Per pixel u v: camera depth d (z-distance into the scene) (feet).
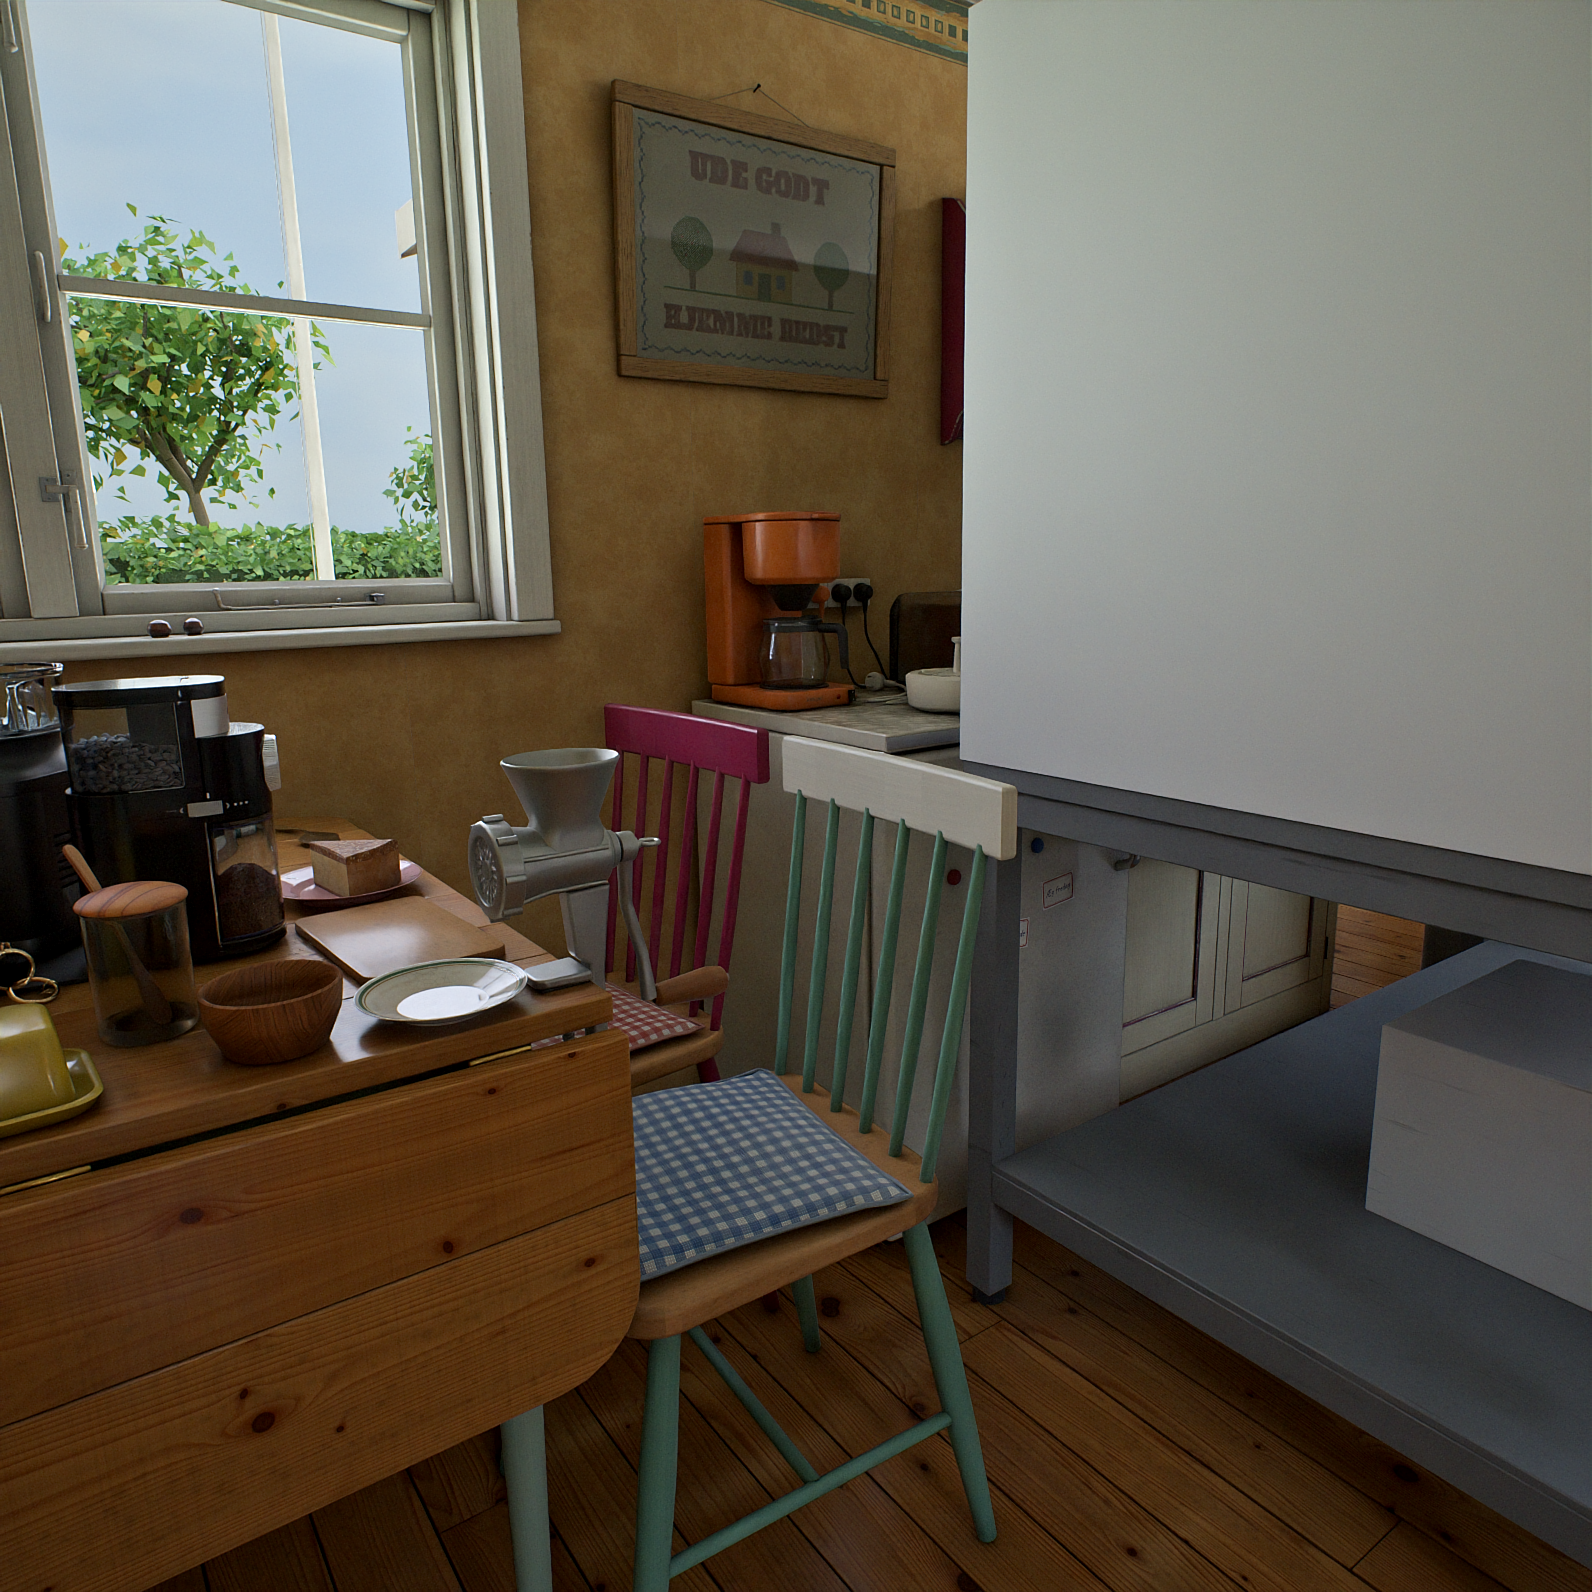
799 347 6.741
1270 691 3.750
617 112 5.784
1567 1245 4.207
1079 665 4.395
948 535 7.706
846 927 5.615
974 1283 5.496
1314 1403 4.791
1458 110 3.071
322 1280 2.612
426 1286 2.766
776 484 6.838
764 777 4.882
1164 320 3.891
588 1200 3.000
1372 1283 4.358
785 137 6.362
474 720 5.969
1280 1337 4.111
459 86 5.564
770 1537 4.182
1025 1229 6.073
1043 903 5.949
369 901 3.937
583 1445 4.637
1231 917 7.887
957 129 7.220
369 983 3.006
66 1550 2.379
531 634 5.967
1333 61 3.321
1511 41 2.950
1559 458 2.985
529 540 5.886
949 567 7.756
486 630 5.817
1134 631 4.163
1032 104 4.226
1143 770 4.212
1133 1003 7.411
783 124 6.338
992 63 4.354
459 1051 2.817
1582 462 2.944
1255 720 3.809
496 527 5.924
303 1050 2.674
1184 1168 5.201
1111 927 6.321
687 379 6.323
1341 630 3.527
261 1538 4.221
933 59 7.028
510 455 5.759
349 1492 2.732
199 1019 2.931
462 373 5.865
